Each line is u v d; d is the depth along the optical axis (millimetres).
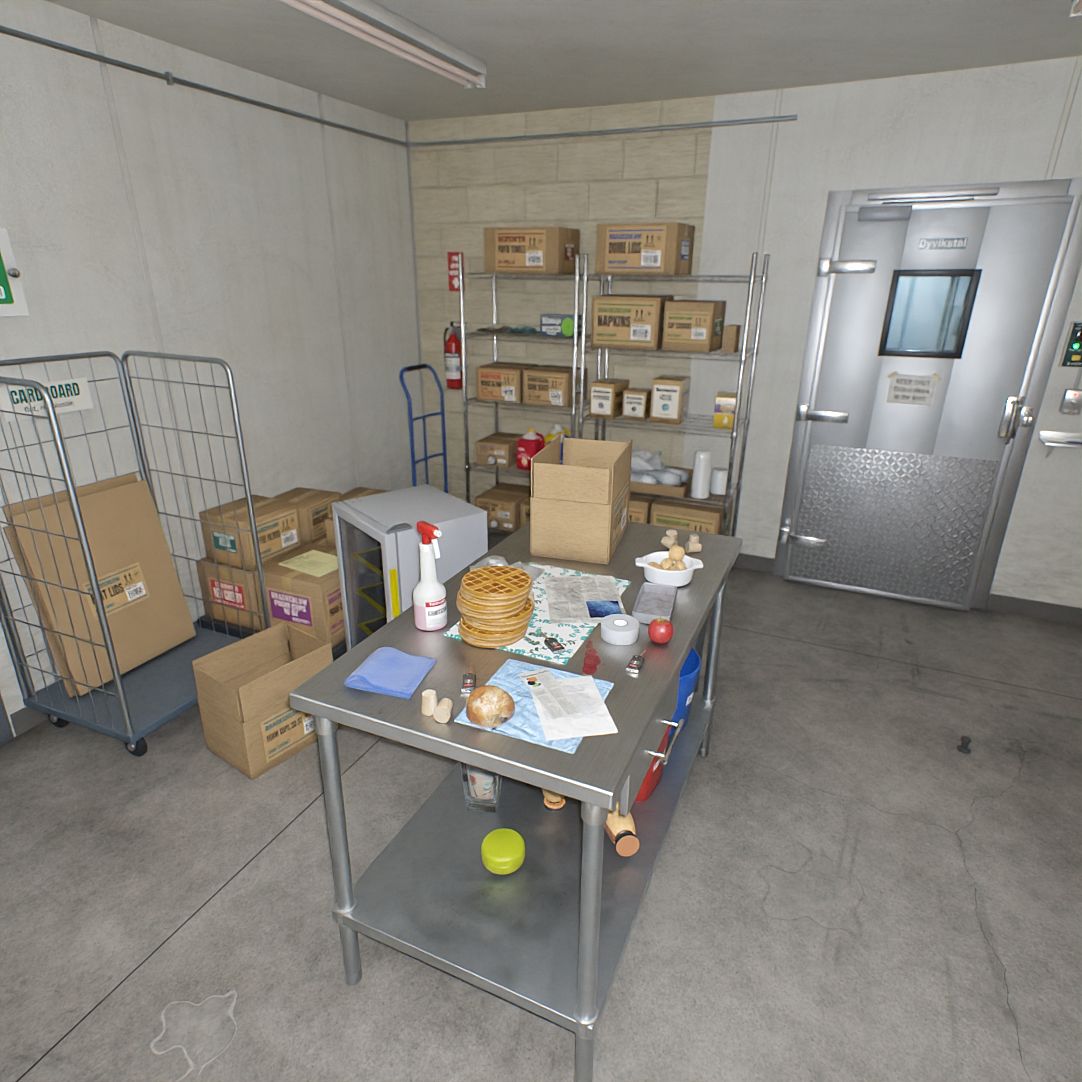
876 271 3544
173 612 3128
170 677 2928
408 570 2655
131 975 1894
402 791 2530
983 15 2576
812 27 2665
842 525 4005
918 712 3020
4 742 2781
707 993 1850
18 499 2693
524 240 3909
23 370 2642
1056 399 3504
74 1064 1696
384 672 1589
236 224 3382
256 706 2518
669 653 1701
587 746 1368
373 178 4208
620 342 3870
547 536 2229
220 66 3194
